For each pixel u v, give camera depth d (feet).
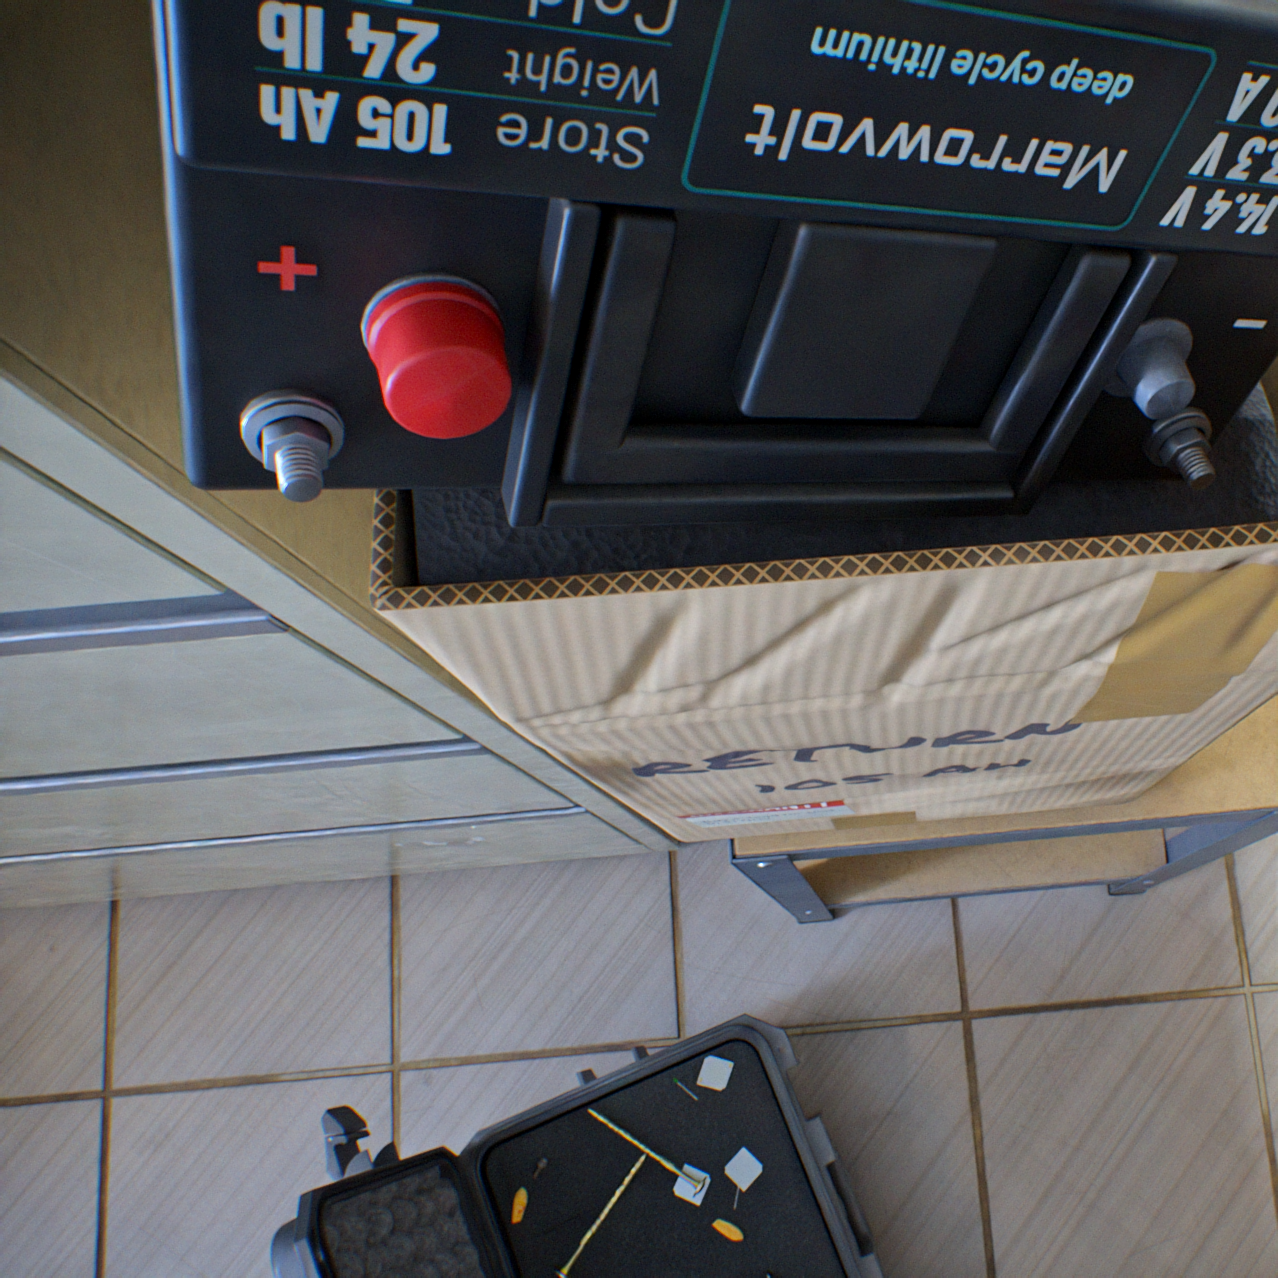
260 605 1.823
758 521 1.235
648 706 1.450
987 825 2.775
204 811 3.289
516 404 1.077
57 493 1.415
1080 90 0.960
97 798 3.015
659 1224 4.262
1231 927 4.860
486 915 4.872
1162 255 1.128
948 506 1.308
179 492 1.455
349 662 2.166
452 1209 4.106
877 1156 4.685
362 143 0.820
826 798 2.228
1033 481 1.320
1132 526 1.520
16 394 1.201
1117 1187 4.661
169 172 0.850
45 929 4.862
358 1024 4.786
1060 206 1.043
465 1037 4.777
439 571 1.222
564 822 3.987
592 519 1.159
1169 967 4.829
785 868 2.965
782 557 1.353
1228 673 1.511
